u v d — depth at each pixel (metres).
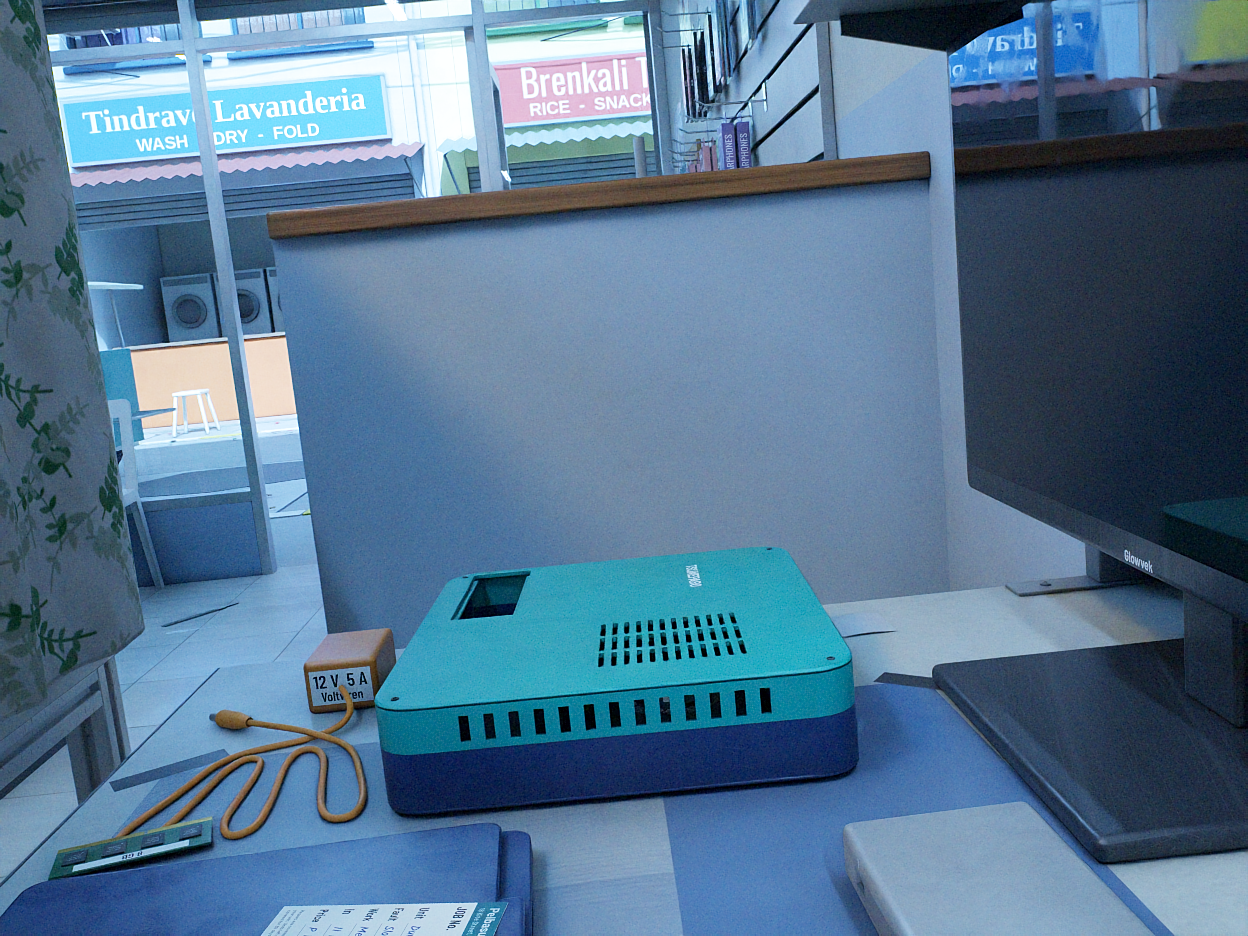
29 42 1.076
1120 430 0.543
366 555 1.323
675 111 4.262
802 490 1.334
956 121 0.730
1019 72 0.621
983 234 0.701
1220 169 0.437
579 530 1.330
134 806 0.590
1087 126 0.546
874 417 1.324
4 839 2.404
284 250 1.268
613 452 1.317
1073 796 0.478
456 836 0.483
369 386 1.294
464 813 0.544
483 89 4.508
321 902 0.439
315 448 1.302
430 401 1.300
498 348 1.294
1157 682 0.594
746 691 0.532
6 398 1.000
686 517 1.333
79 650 1.081
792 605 0.637
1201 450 0.471
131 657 3.705
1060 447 0.616
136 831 0.559
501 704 0.532
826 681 0.532
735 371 1.309
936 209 1.267
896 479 1.336
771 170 1.262
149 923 0.435
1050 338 0.615
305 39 4.452
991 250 0.690
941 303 1.283
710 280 1.293
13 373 1.018
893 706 0.627
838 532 1.343
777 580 0.694
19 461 1.013
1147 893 0.422
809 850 0.478
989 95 0.668
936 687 0.649
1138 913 0.410
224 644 3.753
